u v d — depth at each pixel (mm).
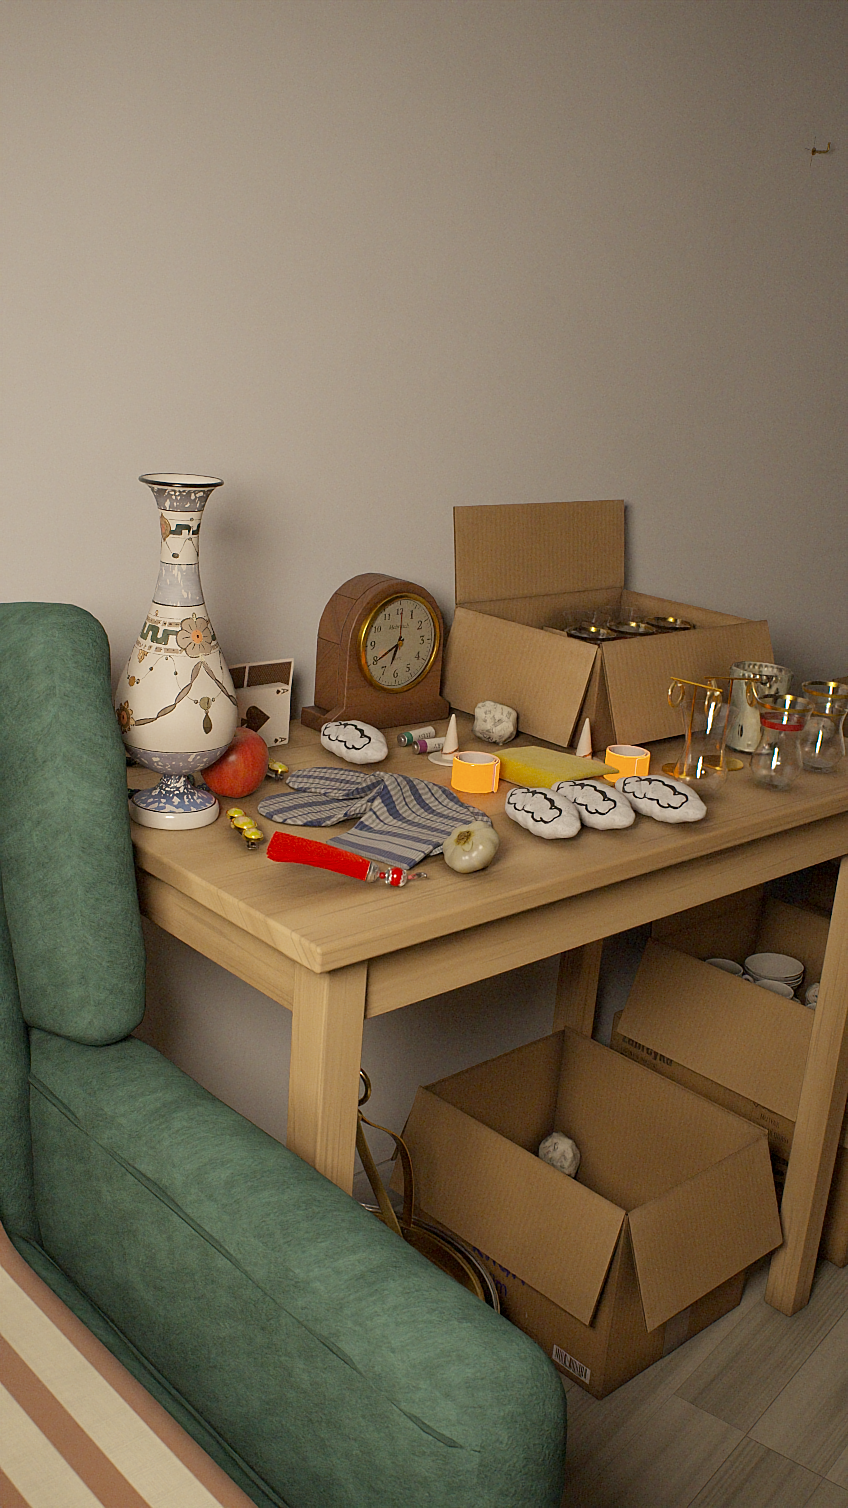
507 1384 859
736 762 1574
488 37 1573
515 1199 1686
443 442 1691
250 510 1533
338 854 1161
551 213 1707
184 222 1389
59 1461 924
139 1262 1084
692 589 2090
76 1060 1183
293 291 1494
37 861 1139
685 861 1397
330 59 1447
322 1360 926
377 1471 897
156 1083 1136
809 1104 1753
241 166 1414
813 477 2221
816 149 2010
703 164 1862
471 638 1672
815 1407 1672
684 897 1413
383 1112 1944
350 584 1581
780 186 1979
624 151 1760
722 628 1675
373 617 1546
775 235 2000
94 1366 1014
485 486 1756
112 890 1141
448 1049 2000
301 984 1122
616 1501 1516
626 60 1721
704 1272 1666
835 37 1973
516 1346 885
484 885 1187
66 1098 1168
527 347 1740
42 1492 898
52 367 1339
